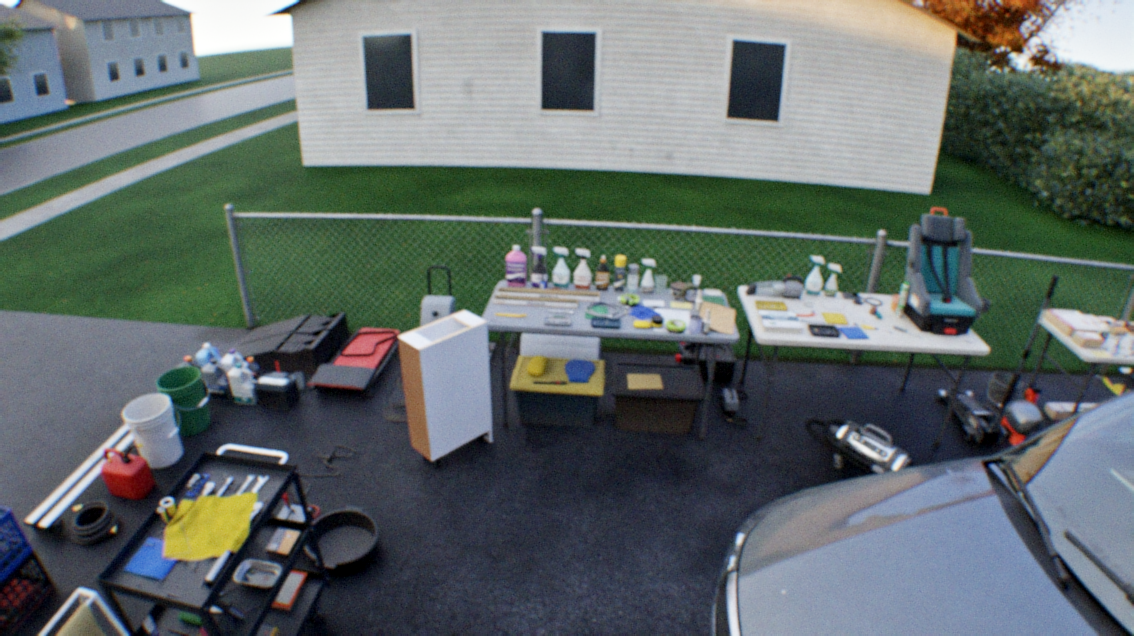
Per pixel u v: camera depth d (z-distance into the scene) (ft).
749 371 15.006
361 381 13.488
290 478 7.311
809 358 15.618
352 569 9.166
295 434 12.406
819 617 5.525
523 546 9.898
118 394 13.379
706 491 11.123
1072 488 6.180
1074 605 4.748
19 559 7.531
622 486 11.265
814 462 11.812
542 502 10.861
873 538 6.324
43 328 16.400
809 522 7.026
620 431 12.799
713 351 11.625
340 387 13.468
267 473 7.467
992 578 5.233
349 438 12.372
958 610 5.010
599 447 12.312
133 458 10.267
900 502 6.861
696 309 12.392
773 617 5.768
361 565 9.255
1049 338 12.543
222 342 15.908
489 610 8.706
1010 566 5.303
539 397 12.587
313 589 8.210
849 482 7.706
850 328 11.695
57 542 9.020
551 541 10.011
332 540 9.801
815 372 14.962
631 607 8.787
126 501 10.166
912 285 11.845
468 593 8.982
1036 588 4.942
